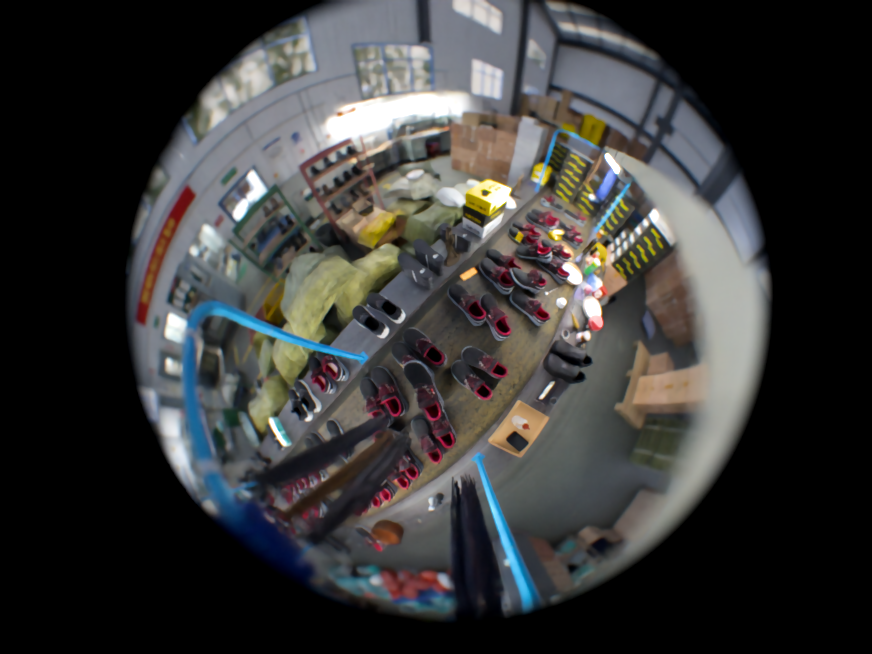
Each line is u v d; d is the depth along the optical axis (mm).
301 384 763
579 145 2606
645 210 1622
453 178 3054
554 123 2705
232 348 1445
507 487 954
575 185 1362
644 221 664
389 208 2248
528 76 2346
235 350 1443
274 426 553
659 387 700
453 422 772
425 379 697
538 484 911
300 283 1355
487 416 780
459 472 622
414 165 2060
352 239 2122
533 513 659
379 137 2660
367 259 1356
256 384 1207
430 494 538
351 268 1129
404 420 773
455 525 143
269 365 1002
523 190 1655
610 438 986
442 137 3343
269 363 1003
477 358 855
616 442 918
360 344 955
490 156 2475
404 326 1005
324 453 156
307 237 1752
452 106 2978
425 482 585
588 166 1035
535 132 1520
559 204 1465
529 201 1563
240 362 1366
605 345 1579
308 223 2722
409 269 1009
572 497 656
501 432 729
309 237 1745
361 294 1250
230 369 1234
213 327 1149
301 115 881
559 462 1015
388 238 1772
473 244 1257
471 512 179
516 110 4117
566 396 1384
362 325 936
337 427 680
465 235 1118
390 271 1422
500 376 780
